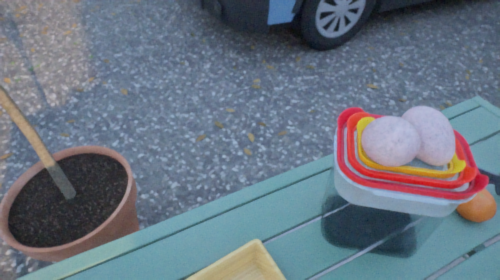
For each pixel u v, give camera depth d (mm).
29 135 836
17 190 1049
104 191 1052
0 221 948
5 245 1285
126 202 1008
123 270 483
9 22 2770
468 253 525
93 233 918
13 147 1679
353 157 392
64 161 1149
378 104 1911
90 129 1774
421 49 2372
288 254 499
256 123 1799
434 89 2015
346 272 479
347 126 420
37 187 1065
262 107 1902
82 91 2016
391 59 2271
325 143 1682
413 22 2697
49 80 2124
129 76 2143
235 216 547
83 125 1798
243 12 1952
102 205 1014
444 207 375
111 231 976
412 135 334
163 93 2006
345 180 393
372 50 2361
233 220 542
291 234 523
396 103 1916
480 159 635
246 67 2217
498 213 547
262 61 2270
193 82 2091
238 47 2414
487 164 626
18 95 2009
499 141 671
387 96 1965
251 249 458
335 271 480
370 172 370
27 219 977
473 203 508
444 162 366
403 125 339
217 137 1720
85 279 472
